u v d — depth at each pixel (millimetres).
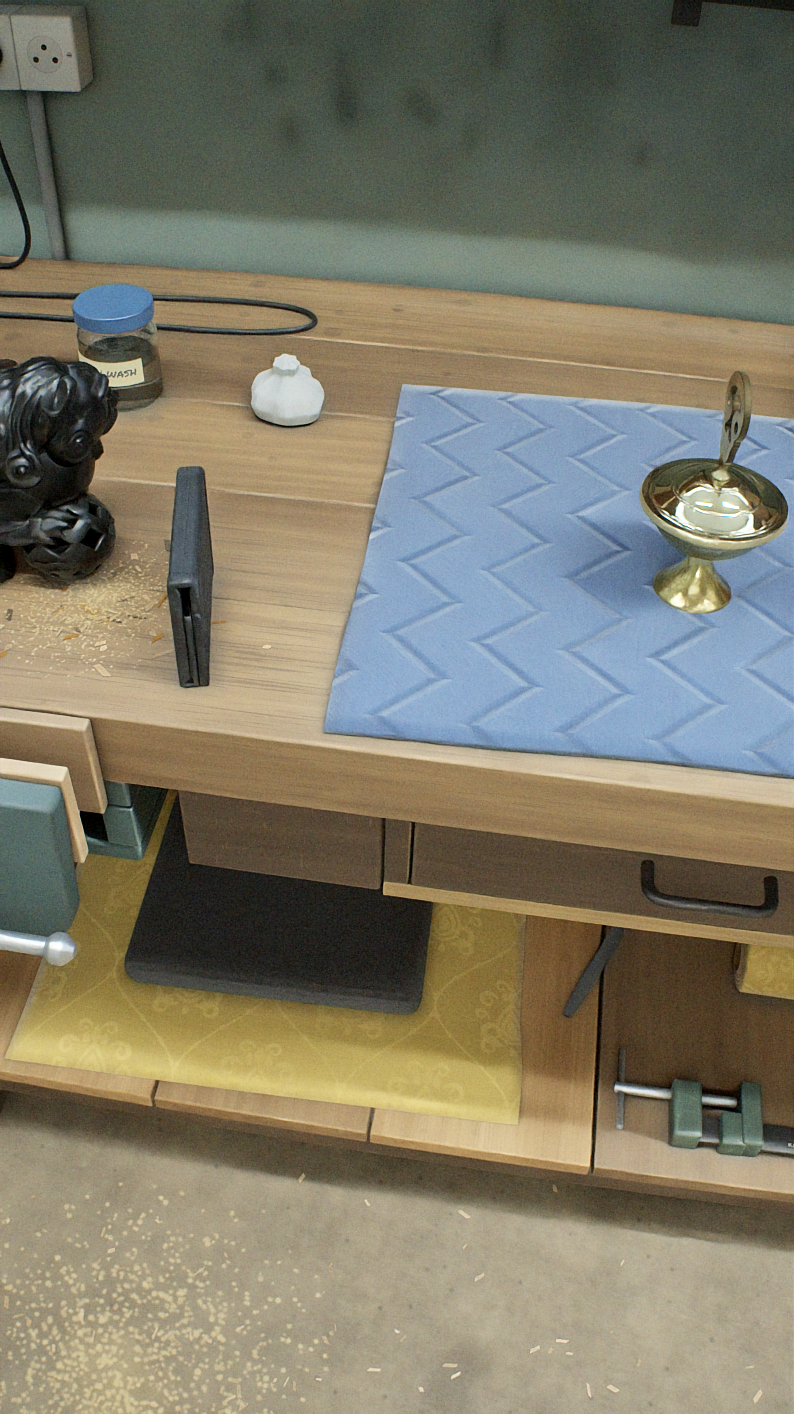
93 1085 1277
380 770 770
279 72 1090
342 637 833
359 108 1103
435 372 1090
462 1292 1343
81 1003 1319
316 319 1146
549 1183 1437
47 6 1067
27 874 779
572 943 1418
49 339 1124
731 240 1137
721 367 1110
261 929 1341
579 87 1059
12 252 1263
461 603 853
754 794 739
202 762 792
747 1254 1376
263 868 950
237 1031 1301
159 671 806
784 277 1154
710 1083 1293
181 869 1397
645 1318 1324
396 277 1221
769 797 738
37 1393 1252
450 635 828
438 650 817
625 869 893
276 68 1087
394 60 1067
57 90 1093
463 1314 1326
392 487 950
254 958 1314
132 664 810
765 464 989
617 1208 1415
